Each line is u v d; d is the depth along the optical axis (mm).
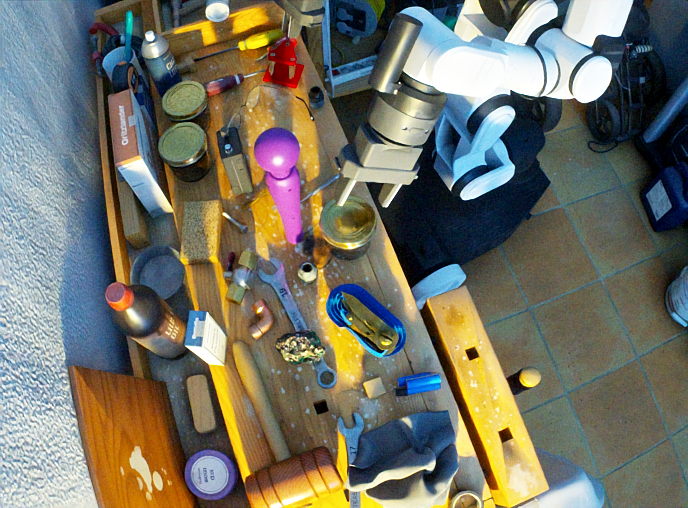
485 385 754
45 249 642
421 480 641
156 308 666
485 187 1552
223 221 871
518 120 1590
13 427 419
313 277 793
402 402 747
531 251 1778
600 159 1941
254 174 908
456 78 566
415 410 742
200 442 766
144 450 660
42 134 717
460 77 567
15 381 456
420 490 636
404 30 539
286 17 874
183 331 775
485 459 737
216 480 688
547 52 665
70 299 681
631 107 1868
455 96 1231
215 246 822
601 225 1818
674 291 1620
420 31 568
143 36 1135
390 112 618
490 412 737
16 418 431
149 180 823
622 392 1563
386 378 762
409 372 765
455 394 808
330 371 755
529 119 1585
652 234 1802
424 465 647
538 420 1539
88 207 877
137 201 897
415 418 704
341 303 786
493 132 1238
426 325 864
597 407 1547
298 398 751
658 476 1434
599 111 2046
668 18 1891
